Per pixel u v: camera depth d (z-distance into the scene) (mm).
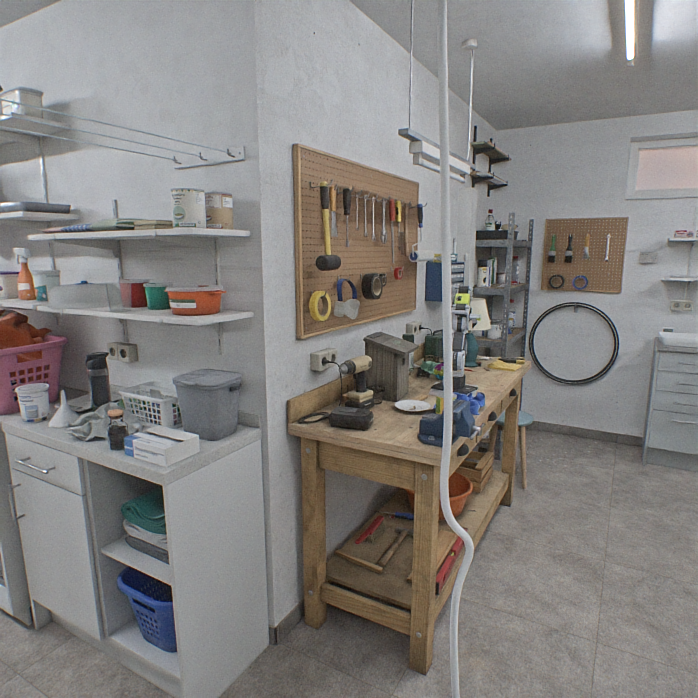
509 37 2320
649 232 3711
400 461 1737
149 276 1963
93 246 1923
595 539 2689
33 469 1801
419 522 1718
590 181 3846
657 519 2885
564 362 4169
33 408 1824
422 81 2696
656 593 2251
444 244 390
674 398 3443
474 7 2035
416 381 2479
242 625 1805
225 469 1647
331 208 1901
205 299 1599
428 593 1749
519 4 2005
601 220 3835
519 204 4132
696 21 2121
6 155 2316
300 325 1870
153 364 2041
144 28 1760
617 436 4053
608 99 3248
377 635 2017
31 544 1913
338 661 1886
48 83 2076
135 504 1681
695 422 3404
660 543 2644
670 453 3568
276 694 1740
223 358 1840
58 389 2154
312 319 1935
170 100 1756
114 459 1528
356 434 1756
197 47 1658
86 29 1908
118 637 1777
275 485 1865
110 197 1999
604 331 3979
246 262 1709
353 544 2278
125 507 1715
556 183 3967
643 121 3609
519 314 4284
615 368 3984
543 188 4020
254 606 1858
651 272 3749
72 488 1689
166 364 2001
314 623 2047
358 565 2123
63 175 2127
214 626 1671
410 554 2201
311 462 1908
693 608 2149
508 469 3006
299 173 1764
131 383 2133
